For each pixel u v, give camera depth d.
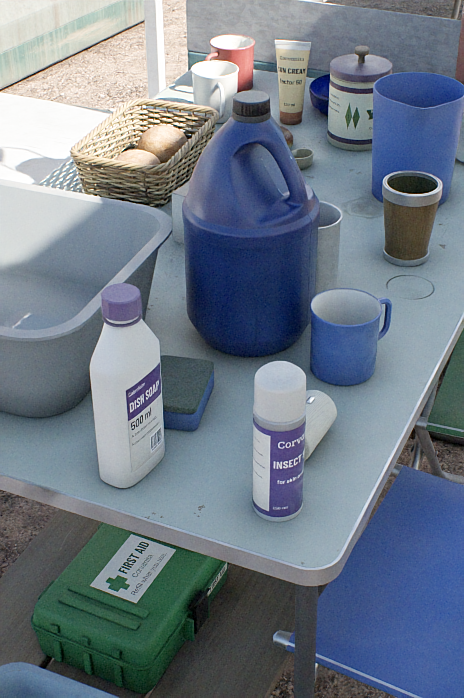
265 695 1.440
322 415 1.151
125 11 4.423
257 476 1.055
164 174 1.597
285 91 1.862
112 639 1.399
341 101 1.763
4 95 3.291
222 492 1.110
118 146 1.763
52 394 1.183
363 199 1.654
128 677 1.420
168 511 1.087
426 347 1.324
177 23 4.585
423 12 4.693
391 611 1.360
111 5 4.332
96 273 1.390
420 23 2.031
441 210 1.623
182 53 4.277
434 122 1.540
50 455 1.159
